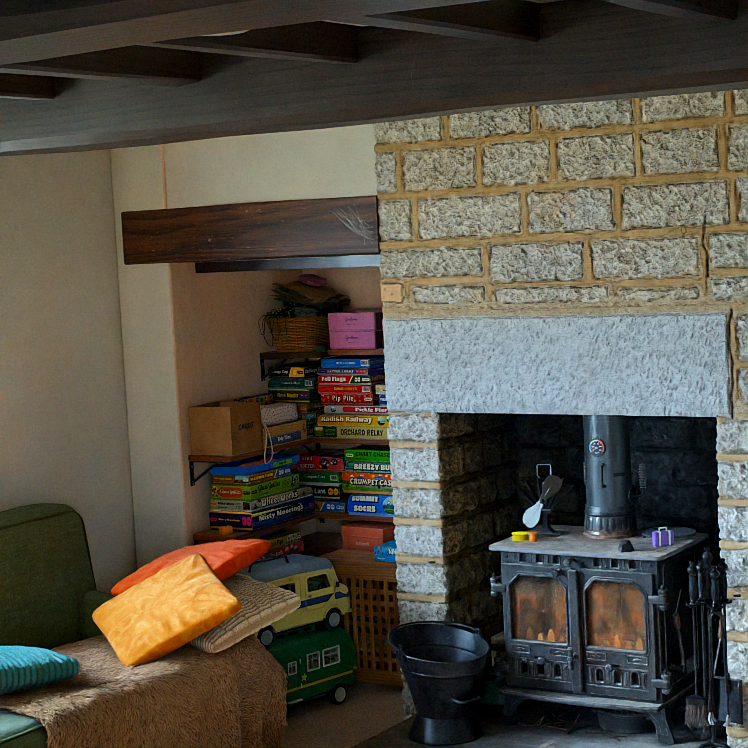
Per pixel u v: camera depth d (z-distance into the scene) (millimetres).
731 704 5236
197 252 6231
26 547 5690
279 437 6575
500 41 3652
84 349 6311
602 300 5392
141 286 6403
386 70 3917
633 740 5491
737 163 5104
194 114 4223
